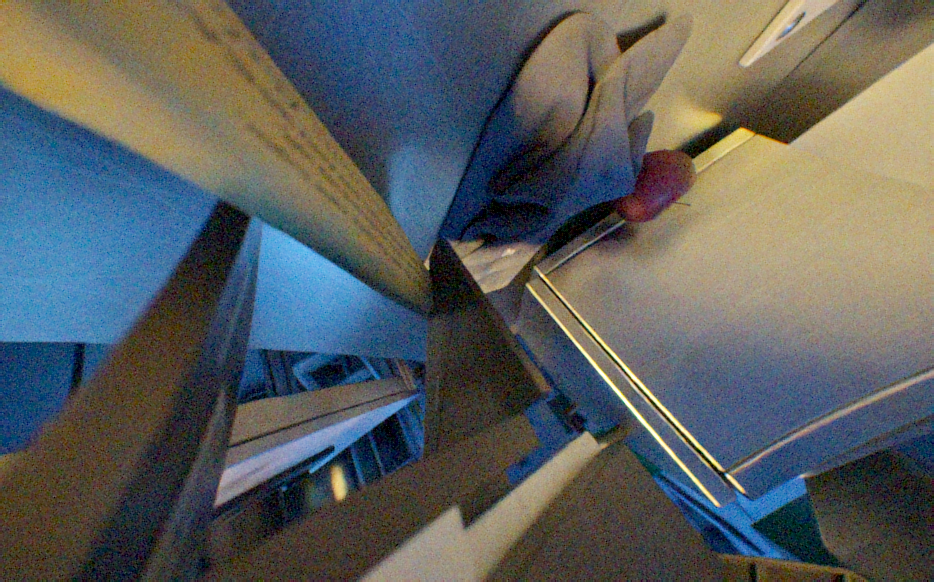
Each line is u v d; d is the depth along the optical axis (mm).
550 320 260
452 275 82
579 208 153
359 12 62
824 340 204
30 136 57
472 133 104
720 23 145
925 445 411
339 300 145
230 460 191
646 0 106
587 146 106
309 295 128
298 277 114
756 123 302
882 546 412
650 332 224
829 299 213
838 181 244
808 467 182
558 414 822
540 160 116
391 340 246
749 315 216
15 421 1075
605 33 103
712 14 136
